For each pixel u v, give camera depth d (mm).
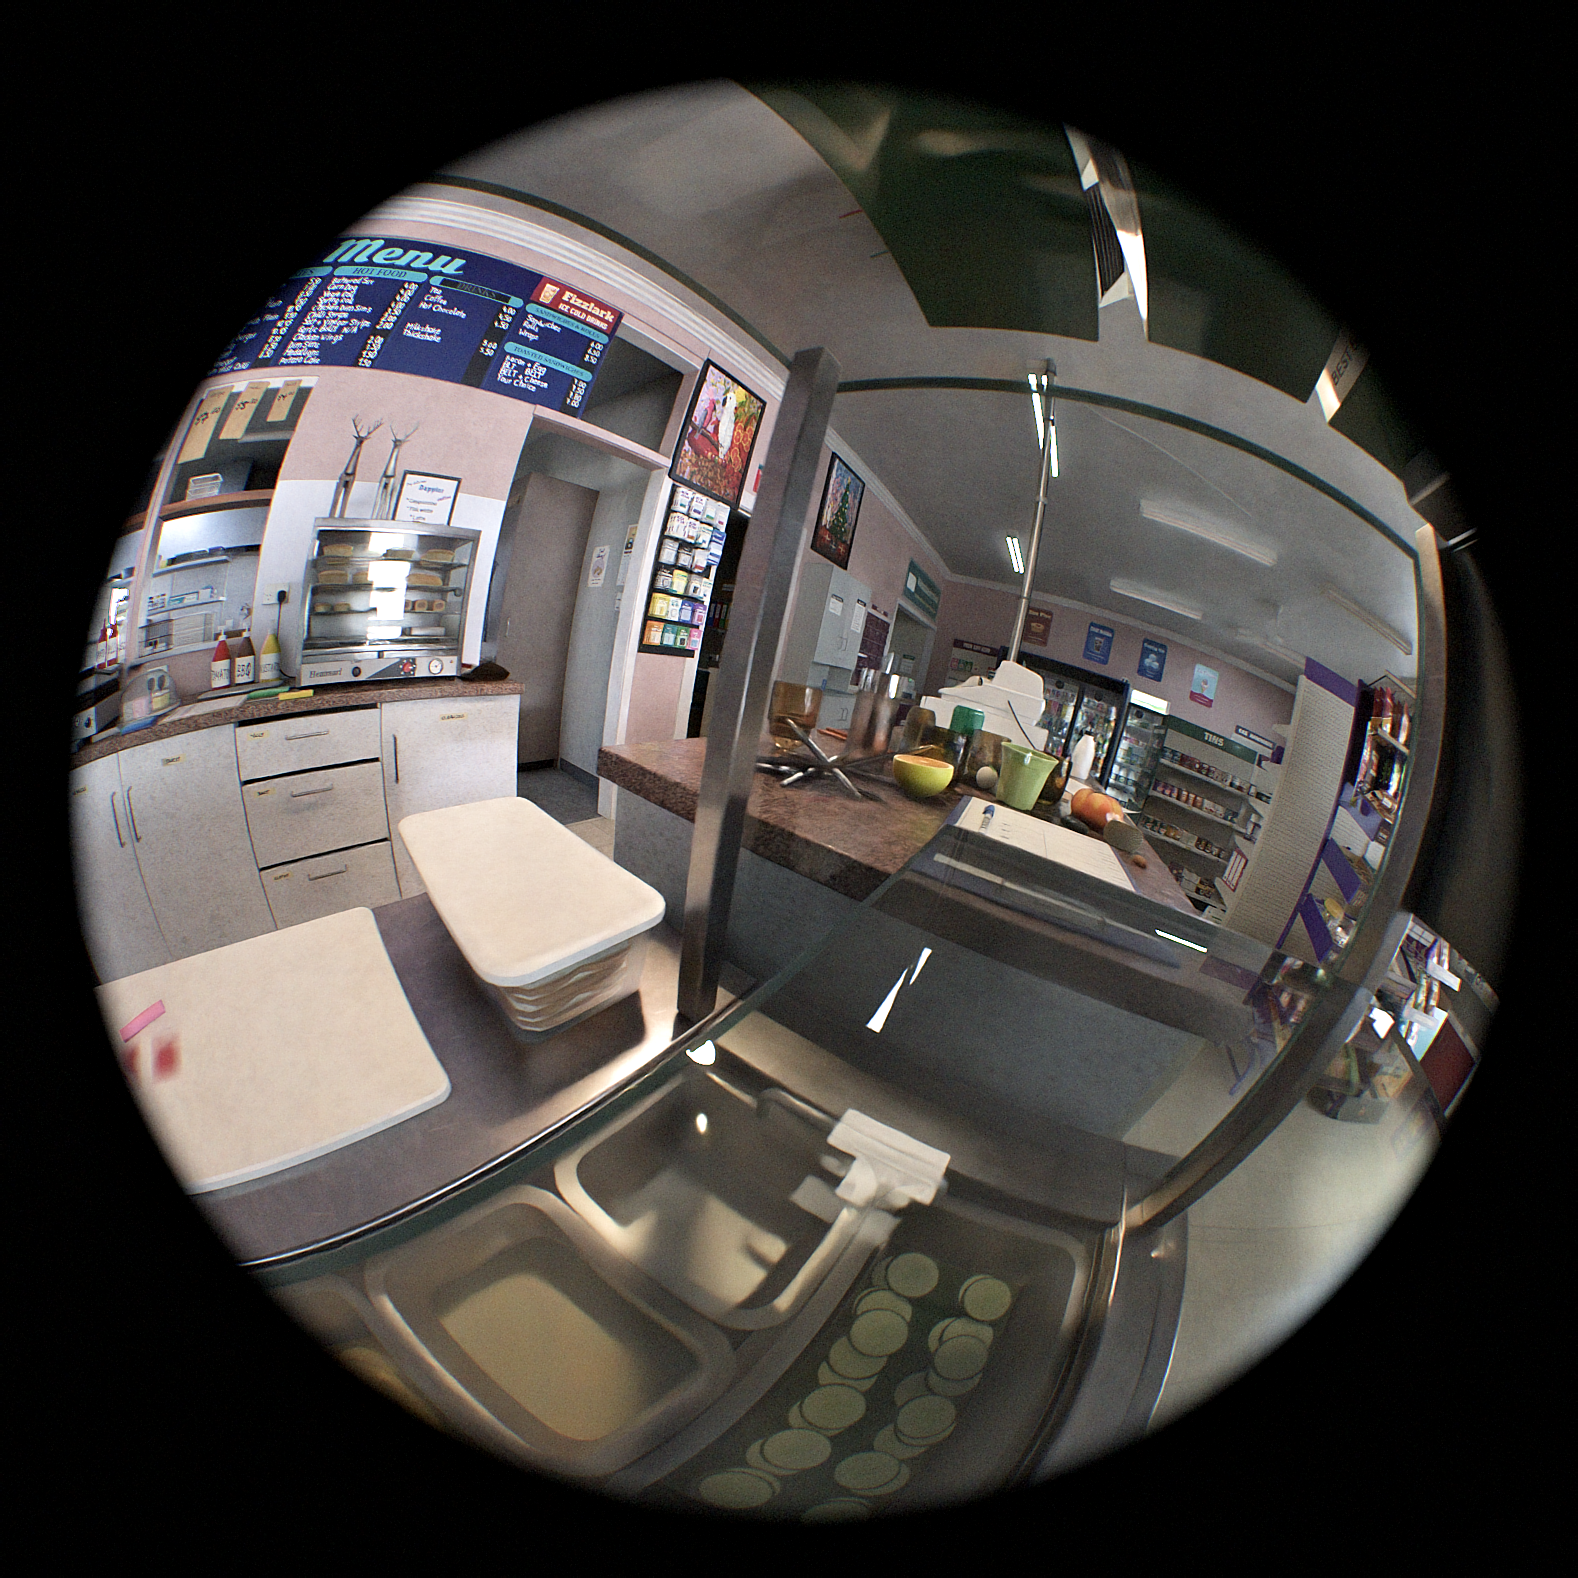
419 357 630
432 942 298
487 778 1281
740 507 2523
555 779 2965
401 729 963
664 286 1138
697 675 4249
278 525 548
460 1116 172
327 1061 139
